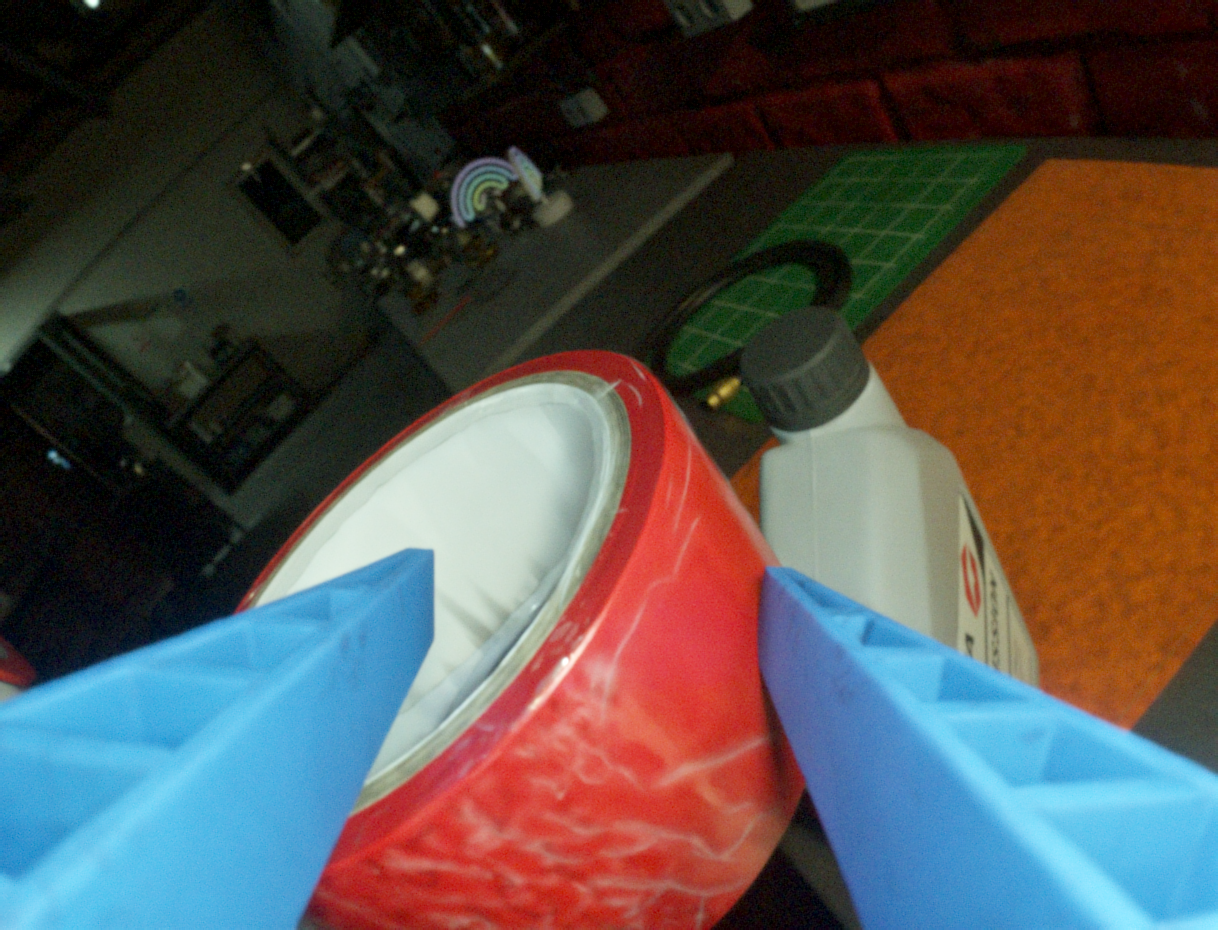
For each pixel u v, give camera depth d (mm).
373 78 3094
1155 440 416
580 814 81
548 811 79
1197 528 364
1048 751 53
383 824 74
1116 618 364
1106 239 556
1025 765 53
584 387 124
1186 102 572
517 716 75
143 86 5065
